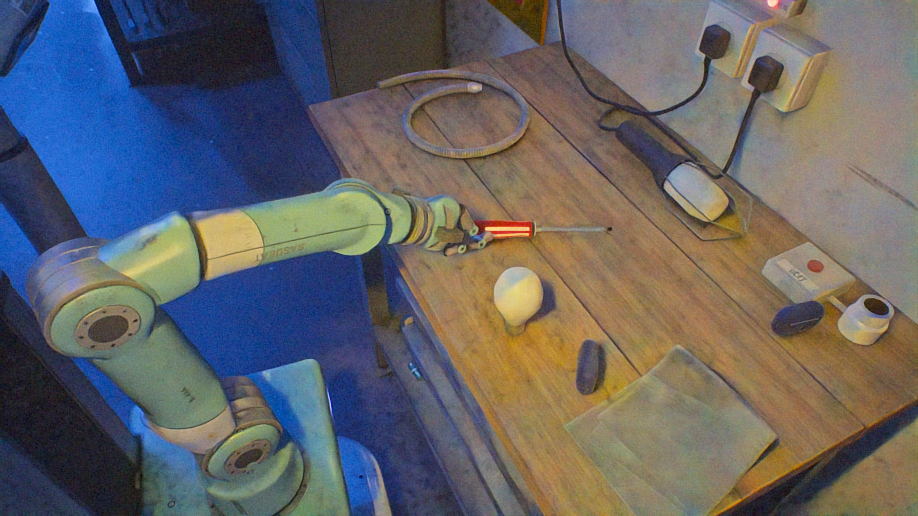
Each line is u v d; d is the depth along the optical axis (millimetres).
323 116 1137
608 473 680
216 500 832
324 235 656
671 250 913
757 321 825
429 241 781
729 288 864
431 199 779
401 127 1116
